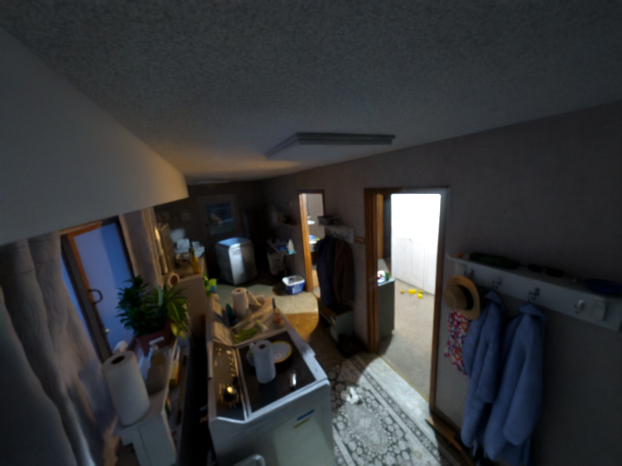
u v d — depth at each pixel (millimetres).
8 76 279
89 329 1191
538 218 1176
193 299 2339
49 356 641
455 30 367
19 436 559
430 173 1686
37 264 674
